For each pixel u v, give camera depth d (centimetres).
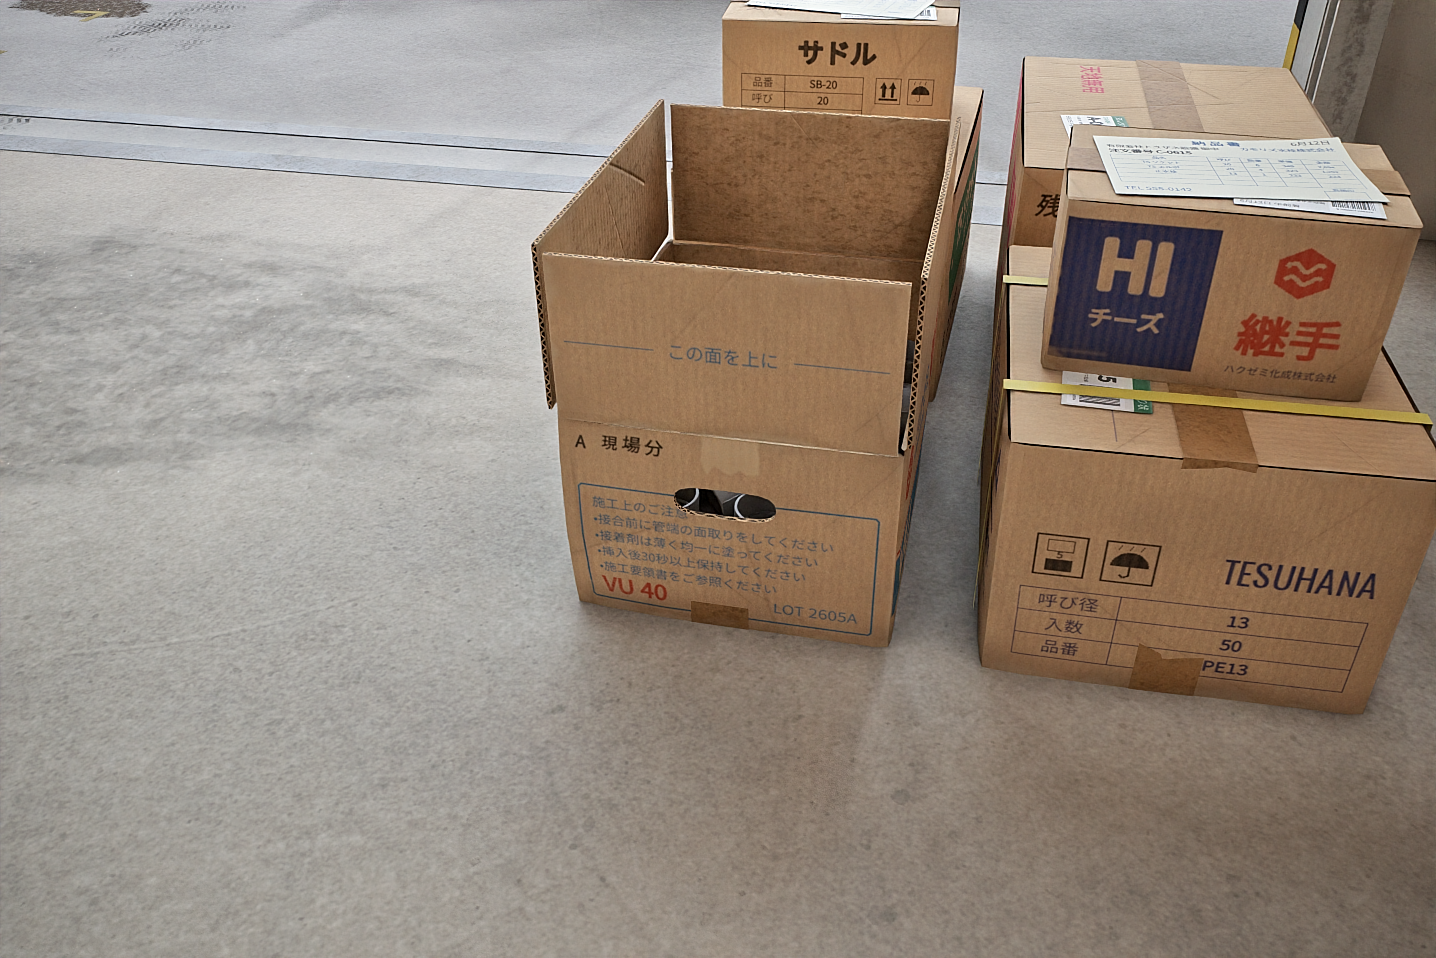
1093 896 81.3
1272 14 278.9
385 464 125.7
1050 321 93.9
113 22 281.0
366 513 118.5
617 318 89.6
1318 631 91.2
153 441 129.8
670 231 176.2
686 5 290.4
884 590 98.5
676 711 95.9
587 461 97.8
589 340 91.1
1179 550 89.4
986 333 149.0
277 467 125.4
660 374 91.4
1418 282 160.1
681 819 87.0
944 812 87.4
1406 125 163.8
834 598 99.9
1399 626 103.6
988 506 102.2
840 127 114.8
